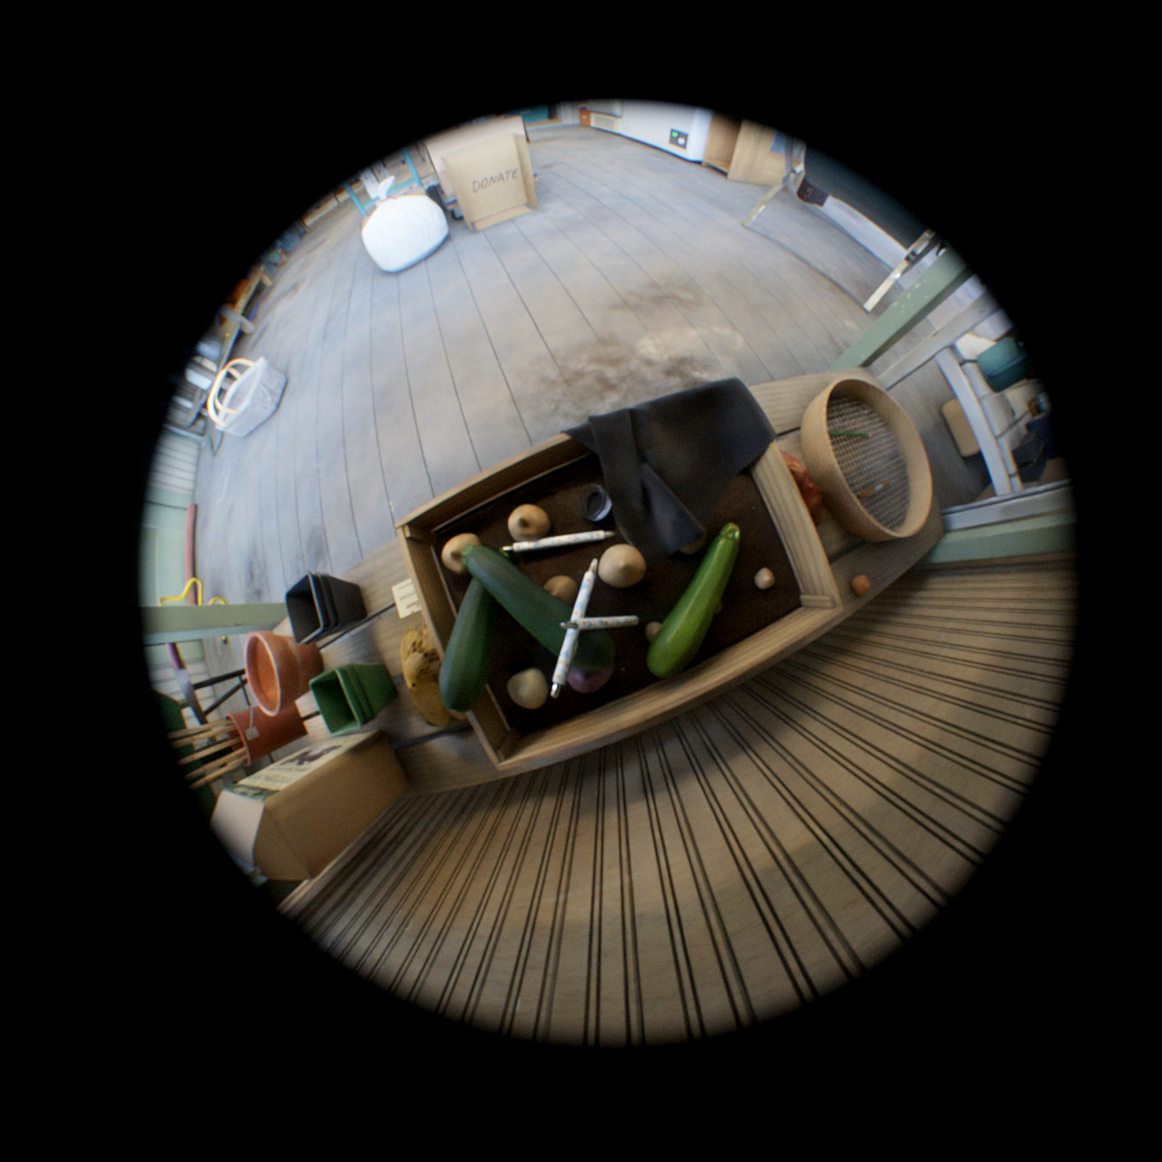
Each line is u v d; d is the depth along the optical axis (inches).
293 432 25.52
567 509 14.64
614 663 14.39
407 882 10.26
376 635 16.89
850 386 16.00
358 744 13.56
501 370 25.68
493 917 7.92
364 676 14.01
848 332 26.29
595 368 25.66
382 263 23.13
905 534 14.49
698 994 3.04
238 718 11.61
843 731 12.06
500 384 25.58
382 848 13.90
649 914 7.08
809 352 25.99
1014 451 9.26
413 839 15.25
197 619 8.12
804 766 11.57
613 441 12.29
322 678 12.34
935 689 9.59
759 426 12.20
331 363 25.91
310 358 26.04
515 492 15.03
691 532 12.94
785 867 6.83
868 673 14.99
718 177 28.36
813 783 10.16
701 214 27.19
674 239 26.71
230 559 24.83
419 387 25.61
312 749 13.13
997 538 10.76
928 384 26.26
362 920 6.11
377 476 25.24
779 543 14.63
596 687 12.88
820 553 12.01
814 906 4.59
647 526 14.58
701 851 9.58
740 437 13.18
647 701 12.73
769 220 27.47
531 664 14.37
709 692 16.87
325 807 8.54
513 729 13.95
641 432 12.42
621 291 26.12
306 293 27.03
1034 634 5.50
